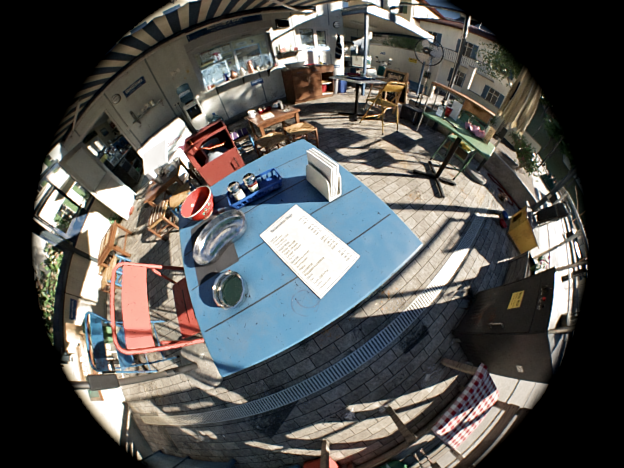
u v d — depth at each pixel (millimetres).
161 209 1194
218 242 441
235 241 431
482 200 1245
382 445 449
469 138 676
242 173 580
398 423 432
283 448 511
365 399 690
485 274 901
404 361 773
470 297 859
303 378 809
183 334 576
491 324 444
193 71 1243
